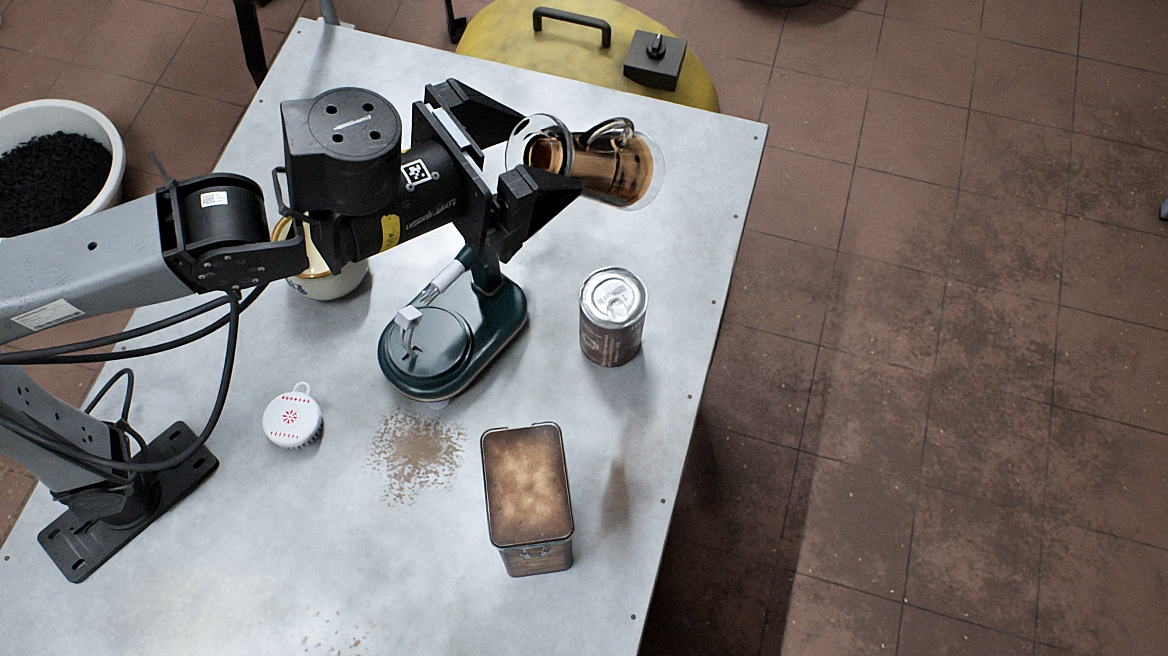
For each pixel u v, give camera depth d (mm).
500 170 1167
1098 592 1718
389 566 952
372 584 945
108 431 855
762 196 2099
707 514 1782
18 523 972
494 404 1030
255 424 1020
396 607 935
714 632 1687
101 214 588
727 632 1687
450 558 956
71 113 2065
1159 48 2287
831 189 2107
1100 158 2144
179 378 1044
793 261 2026
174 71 2259
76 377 1907
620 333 960
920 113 2201
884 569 1736
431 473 994
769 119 2194
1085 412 1872
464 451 1006
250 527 970
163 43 2297
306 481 992
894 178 2120
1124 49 2285
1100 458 1830
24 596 940
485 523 972
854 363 1920
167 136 2174
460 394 1035
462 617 930
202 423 1020
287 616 931
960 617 1699
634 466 998
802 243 2045
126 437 891
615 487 988
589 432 1015
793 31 2313
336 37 1262
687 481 1810
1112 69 2258
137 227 579
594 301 960
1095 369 1913
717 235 1125
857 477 1813
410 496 984
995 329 1953
